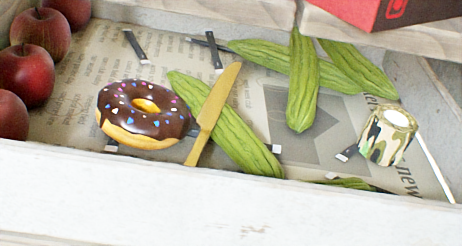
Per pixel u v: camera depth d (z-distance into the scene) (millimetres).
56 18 682
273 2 324
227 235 481
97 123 618
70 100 648
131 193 458
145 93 618
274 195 461
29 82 588
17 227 475
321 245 488
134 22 861
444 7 344
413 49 339
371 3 299
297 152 642
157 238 482
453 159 629
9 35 733
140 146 575
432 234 484
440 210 471
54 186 454
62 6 760
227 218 472
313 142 666
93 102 653
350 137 691
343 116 734
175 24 863
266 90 756
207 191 458
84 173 448
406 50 339
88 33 806
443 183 759
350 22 311
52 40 675
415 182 633
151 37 833
